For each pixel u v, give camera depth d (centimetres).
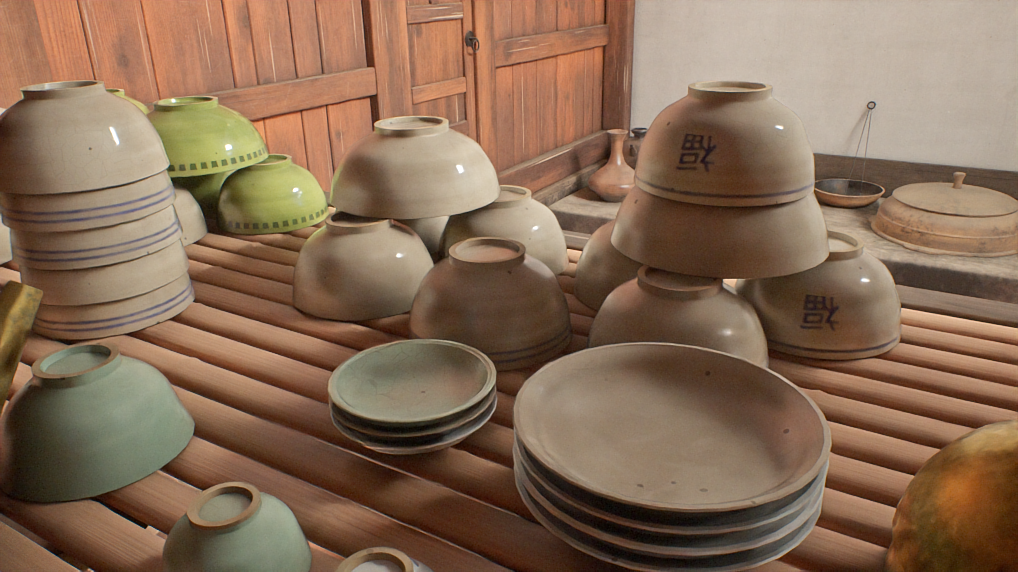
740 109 51.3
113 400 43.2
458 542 39.0
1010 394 50.2
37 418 41.9
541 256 69.6
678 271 52.2
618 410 41.2
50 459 41.6
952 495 31.2
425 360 50.0
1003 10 299.6
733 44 356.5
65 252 58.1
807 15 336.2
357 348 59.5
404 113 254.5
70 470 41.7
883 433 47.2
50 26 158.0
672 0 364.2
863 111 337.5
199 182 91.5
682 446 38.3
